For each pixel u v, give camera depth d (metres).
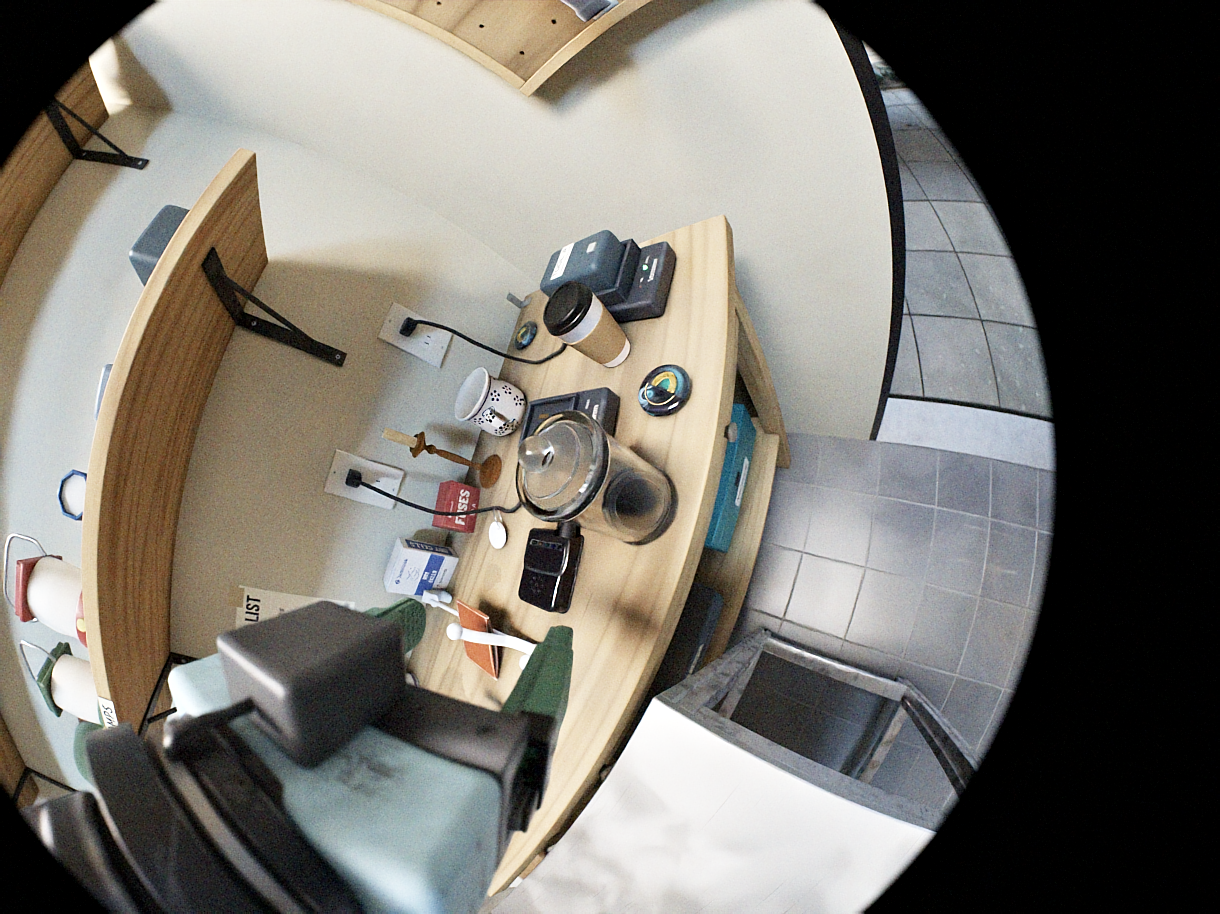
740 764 0.149
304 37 0.125
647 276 0.306
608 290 0.323
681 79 0.138
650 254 0.307
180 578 0.348
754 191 0.226
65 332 0.190
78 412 0.230
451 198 0.438
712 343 0.257
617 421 0.338
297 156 0.331
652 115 0.199
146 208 0.219
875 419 0.437
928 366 0.332
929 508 0.326
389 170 0.389
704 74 0.119
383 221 0.438
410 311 0.486
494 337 0.586
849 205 0.145
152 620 0.264
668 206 0.321
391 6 0.098
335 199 0.388
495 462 0.507
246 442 0.391
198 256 0.177
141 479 0.211
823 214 0.185
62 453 0.218
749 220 0.271
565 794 0.233
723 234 0.254
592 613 0.295
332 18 0.107
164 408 0.228
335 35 0.134
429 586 0.517
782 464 0.723
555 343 0.474
